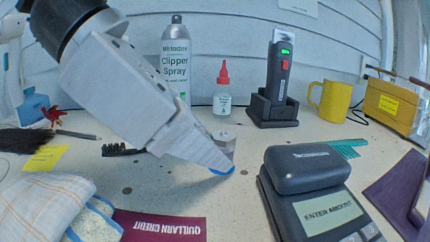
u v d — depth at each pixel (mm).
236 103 426
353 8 348
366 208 102
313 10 342
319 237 68
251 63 391
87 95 64
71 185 81
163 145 99
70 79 57
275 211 103
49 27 54
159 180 157
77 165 155
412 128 206
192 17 330
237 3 324
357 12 353
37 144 162
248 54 374
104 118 72
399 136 247
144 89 74
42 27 52
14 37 113
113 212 105
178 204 131
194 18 332
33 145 145
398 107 243
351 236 58
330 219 78
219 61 379
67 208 62
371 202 105
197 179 163
